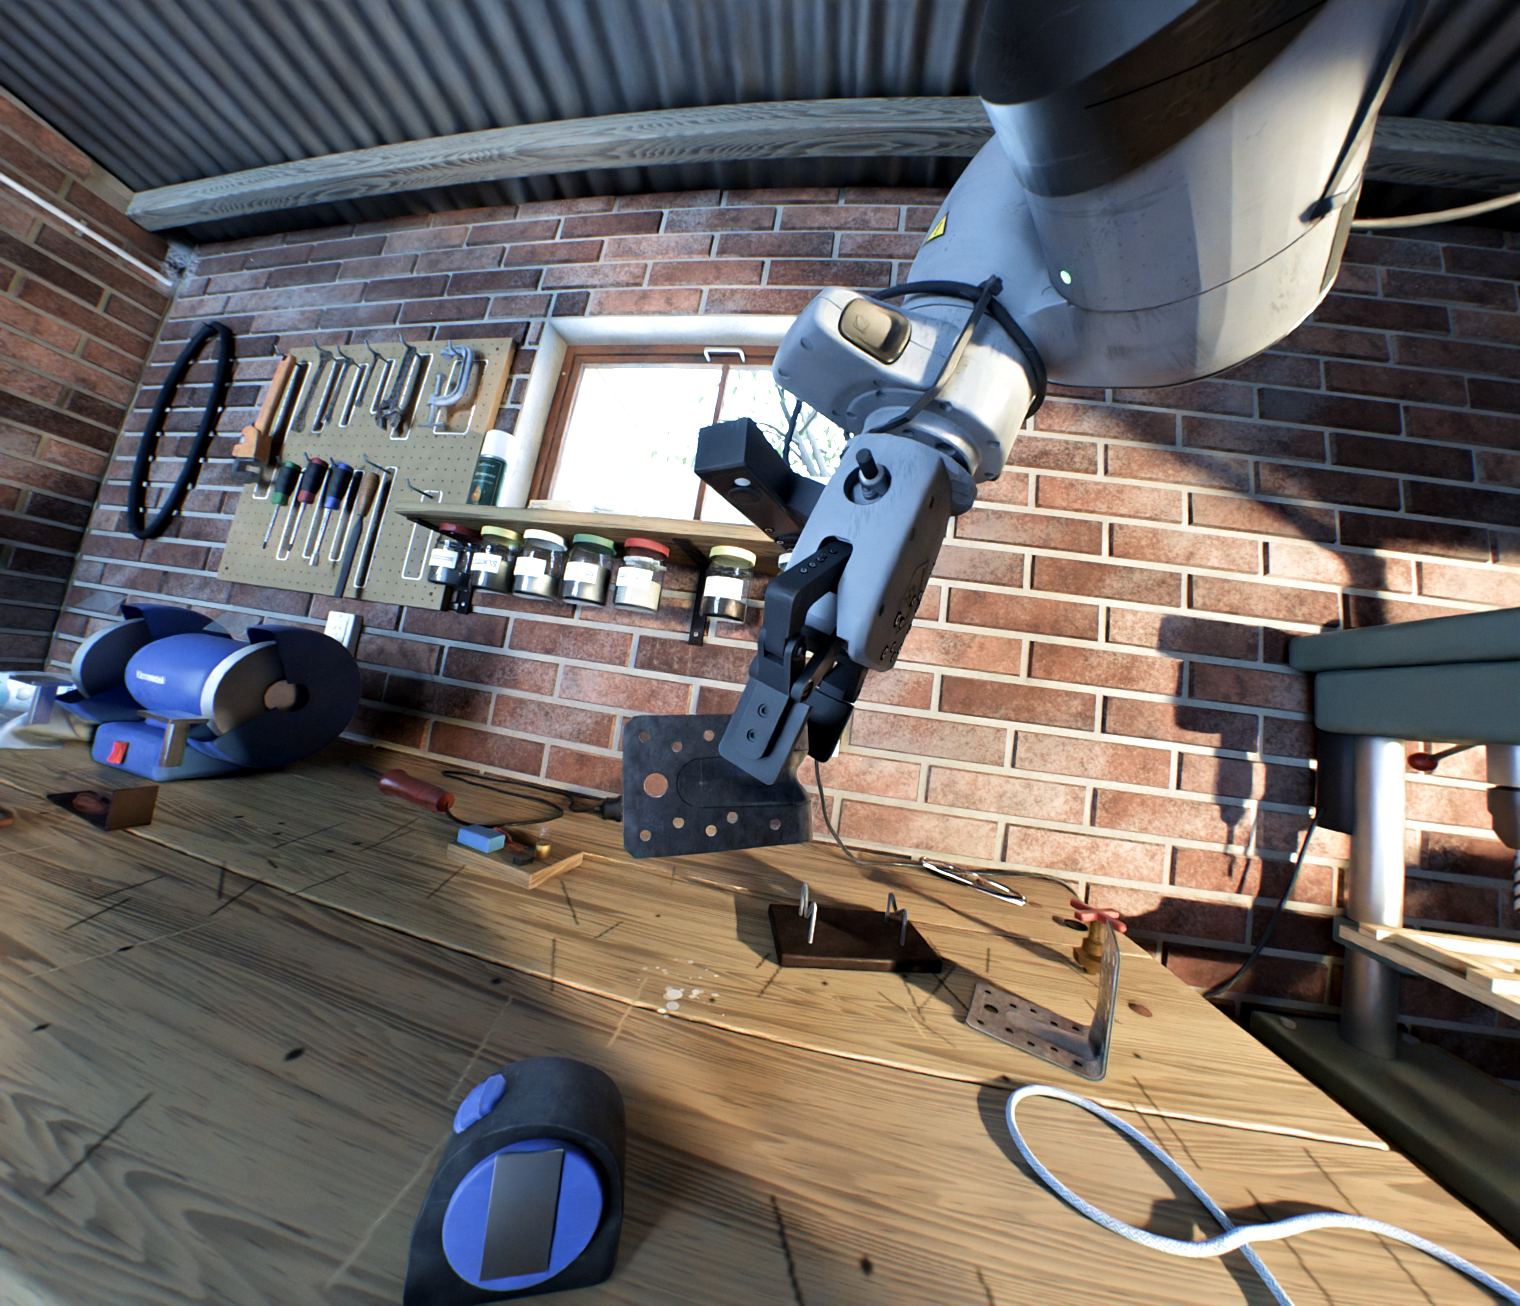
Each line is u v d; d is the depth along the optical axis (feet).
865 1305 0.467
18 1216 0.389
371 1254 0.440
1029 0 0.316
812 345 0.605
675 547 2.182
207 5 2.148
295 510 2.894
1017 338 0.588
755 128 2.373
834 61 2.217
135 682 1.614
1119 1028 1.025
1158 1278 0.511
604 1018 0.875
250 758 1.596
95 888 0.914
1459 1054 1.725
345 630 2.696
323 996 0.781
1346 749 1.768
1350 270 2.282
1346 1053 1.509
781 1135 0.676
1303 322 2.299
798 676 0.593
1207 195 0.369
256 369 3.254
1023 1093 0.795
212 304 3.471
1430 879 1.857
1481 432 2.075
